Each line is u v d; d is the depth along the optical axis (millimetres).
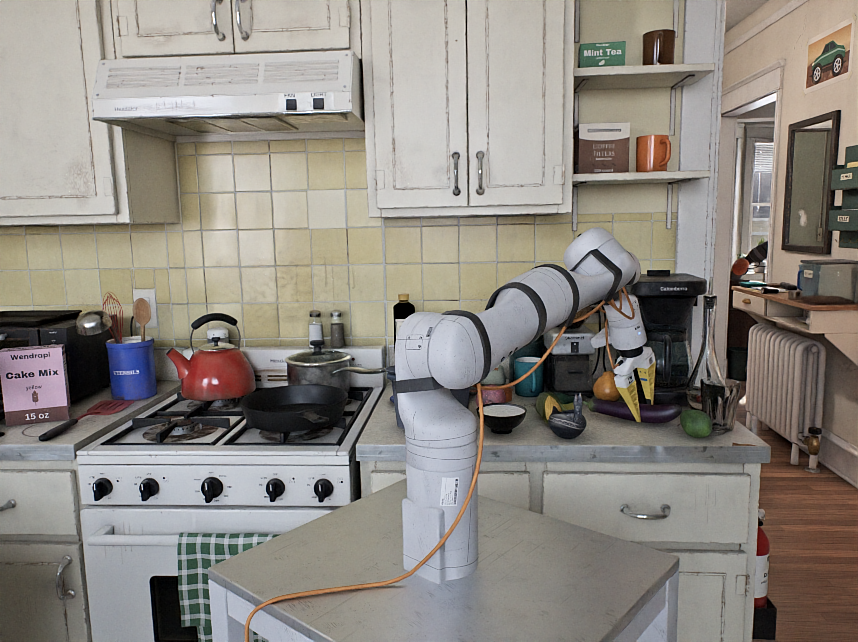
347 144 1943
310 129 1882
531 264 1957
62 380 1649
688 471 1430
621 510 1428
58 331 1757
